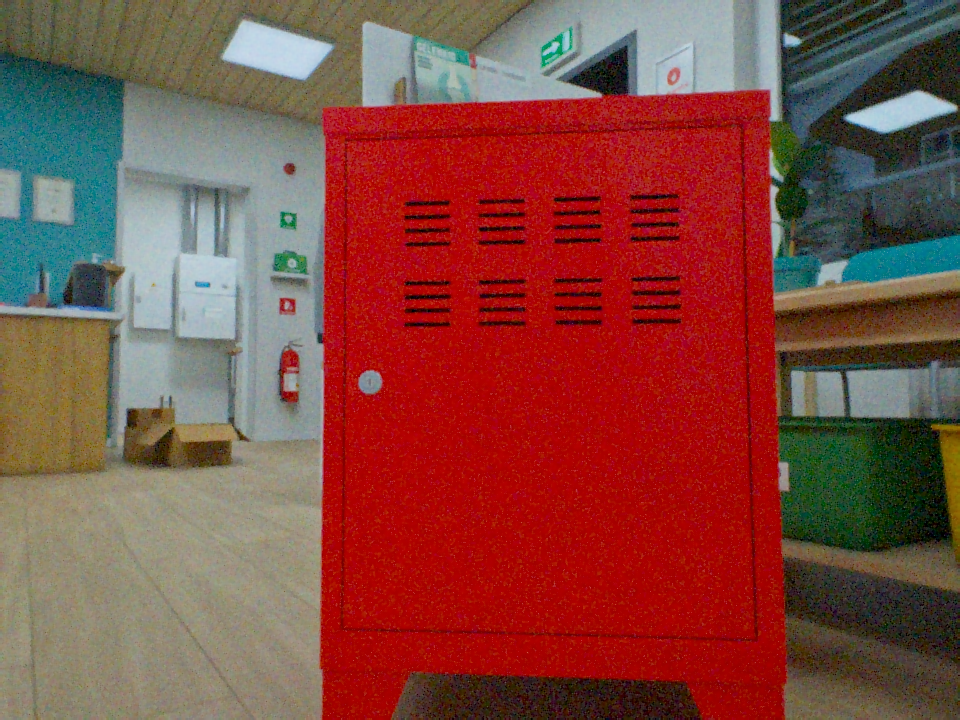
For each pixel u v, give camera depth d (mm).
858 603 1121
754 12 3157
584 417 625
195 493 2491
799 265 1348
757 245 621
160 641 953
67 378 3256
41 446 3189
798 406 2774
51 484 2811
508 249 640
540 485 625
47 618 1063
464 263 643
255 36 4663
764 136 626
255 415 5796
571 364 629
